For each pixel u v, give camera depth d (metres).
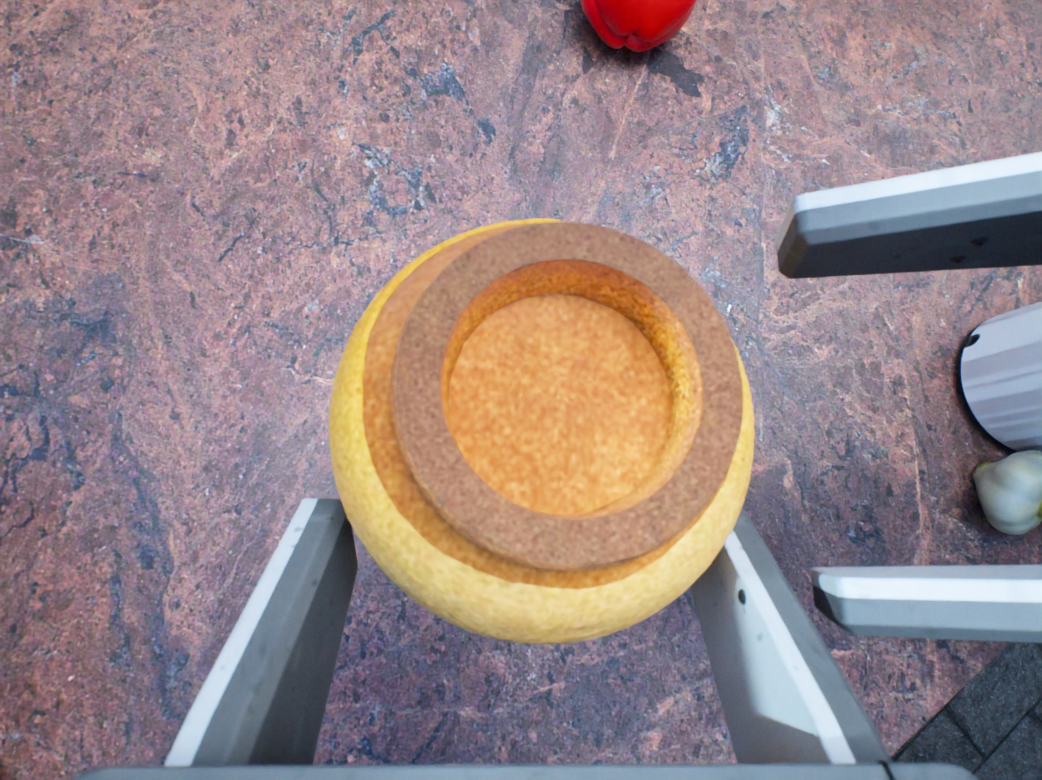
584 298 0.100
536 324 0.098
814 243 0.109
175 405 0.319
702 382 0.088
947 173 0.102
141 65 0.350
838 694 0.083
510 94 0.377
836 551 0.349
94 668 0.292
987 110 0.421
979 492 0.352
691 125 0.389
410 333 0.085
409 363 0.084
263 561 0.310
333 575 0.112
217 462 0.316
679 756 0.318
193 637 0.300
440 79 0.373
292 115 0.356
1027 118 0.424
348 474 0.098
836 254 0.114
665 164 0.381
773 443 0.356
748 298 0.372
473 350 0.096
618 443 0.096
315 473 0.321
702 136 0.388
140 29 0.354
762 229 0.382
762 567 0.106
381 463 0.095
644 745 0.317
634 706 0.320
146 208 0.336
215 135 0.348
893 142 0.406
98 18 0.352
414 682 0.309
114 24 0.353
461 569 0.092
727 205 0.382
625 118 0.384
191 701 0.295
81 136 0.338
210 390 0.322
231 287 0.334
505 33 0.384
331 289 0.340
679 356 0.094
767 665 0.093
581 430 0.096
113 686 0.292
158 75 0.351
